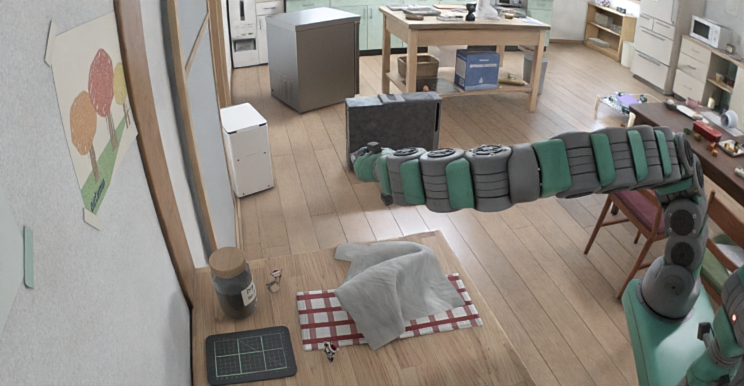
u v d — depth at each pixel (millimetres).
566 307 1987
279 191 2854
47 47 338
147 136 738
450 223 2578
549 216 2626
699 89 4221
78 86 432
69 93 404
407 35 3407
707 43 4113
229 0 4610
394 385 780
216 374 779
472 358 828
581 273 2184
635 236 2427
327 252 1106
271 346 849
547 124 3785
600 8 6351
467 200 676
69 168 398
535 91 3894
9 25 256
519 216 2630
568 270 2210
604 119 3960
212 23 2883
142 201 695
